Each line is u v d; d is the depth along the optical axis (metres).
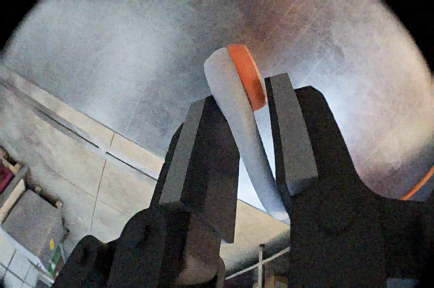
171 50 0.074
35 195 1.655
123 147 1.289
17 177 1.477
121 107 0.093
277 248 1.809
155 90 0.086
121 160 1.379
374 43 0.056
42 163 1.540
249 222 1.596
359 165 0.095
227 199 0.054
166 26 0.068
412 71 0.056
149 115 0.094
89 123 1.200
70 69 0.081
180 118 0.093
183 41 0.071
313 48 0.065
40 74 0.082
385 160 0.089
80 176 1.547
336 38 0.060
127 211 1.736
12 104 1.146
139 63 0.078
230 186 0.058
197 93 0.085
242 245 1.828
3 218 1.299
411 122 0.071
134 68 0.080
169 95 0.087
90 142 1.313
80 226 2.154
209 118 0.055
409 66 0.055
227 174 0.058
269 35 0.066
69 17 0.063
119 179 1.487
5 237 1.380
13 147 1.483
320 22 0.058
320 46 0.064
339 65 0.067
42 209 1.630
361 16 0.050
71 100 0.092
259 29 0.065
